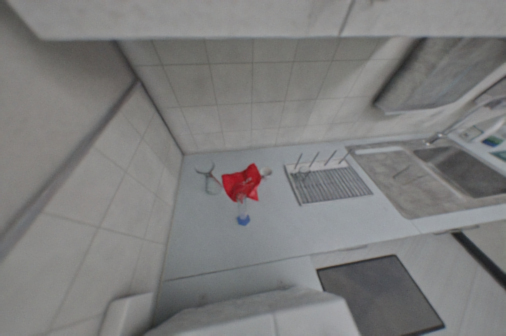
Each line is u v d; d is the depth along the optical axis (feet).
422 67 1.688
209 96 1.853
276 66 1.684
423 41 1.652
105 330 0.850
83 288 0.798
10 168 0.613
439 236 4.578
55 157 0.772
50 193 0.703
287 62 1.667
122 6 0.573
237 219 1.913
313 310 0.828
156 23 0.625
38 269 0.636
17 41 0.684
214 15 0.631
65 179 0.771
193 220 1.916
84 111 0.959
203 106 1.951
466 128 3.345
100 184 0.974
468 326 3.330
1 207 0.577
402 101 1.926
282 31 0.709
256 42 1.474
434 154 3.141
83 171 0.877
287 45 1.534
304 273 1.573
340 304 0.846
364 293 3.653
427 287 3.766
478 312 3.482
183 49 1.433
